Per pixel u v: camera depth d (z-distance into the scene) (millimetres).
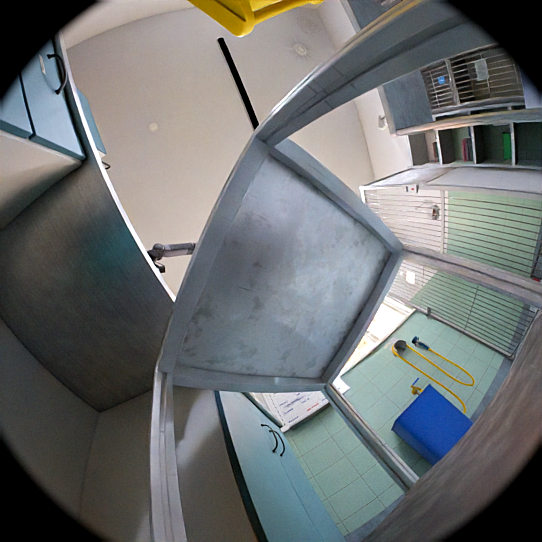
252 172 311
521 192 619
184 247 872
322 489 901
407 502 142
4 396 192
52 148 200
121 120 1422
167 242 2066
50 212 312
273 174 363
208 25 1301
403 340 1635
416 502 118
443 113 1180
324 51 1915
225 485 269
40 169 214
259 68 1757
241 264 395
